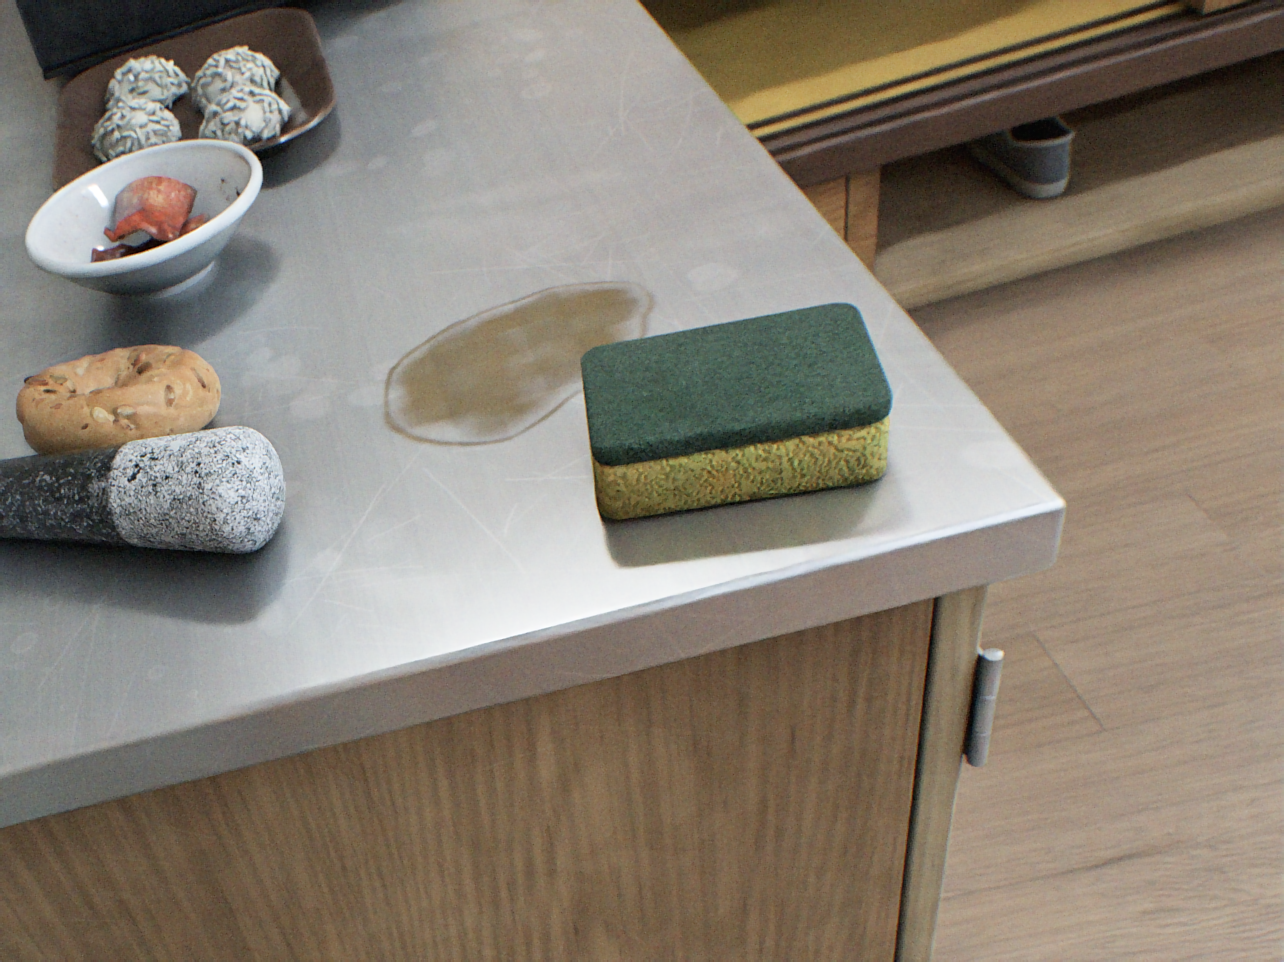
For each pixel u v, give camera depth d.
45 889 0.534
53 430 0.544
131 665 0.491
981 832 1.308
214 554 0.522
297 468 0.546
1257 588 1.413
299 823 0.518
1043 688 1.401
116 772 0.476
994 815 1.316
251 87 0.800
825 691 0.488
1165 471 1.558
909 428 0.464
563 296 0.578
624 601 0.444
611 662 0.456
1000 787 1.336
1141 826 1.267
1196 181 1.852
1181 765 1.298
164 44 0.877
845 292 0.527
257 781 0.499
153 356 0.574
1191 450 1.569
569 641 0.448
